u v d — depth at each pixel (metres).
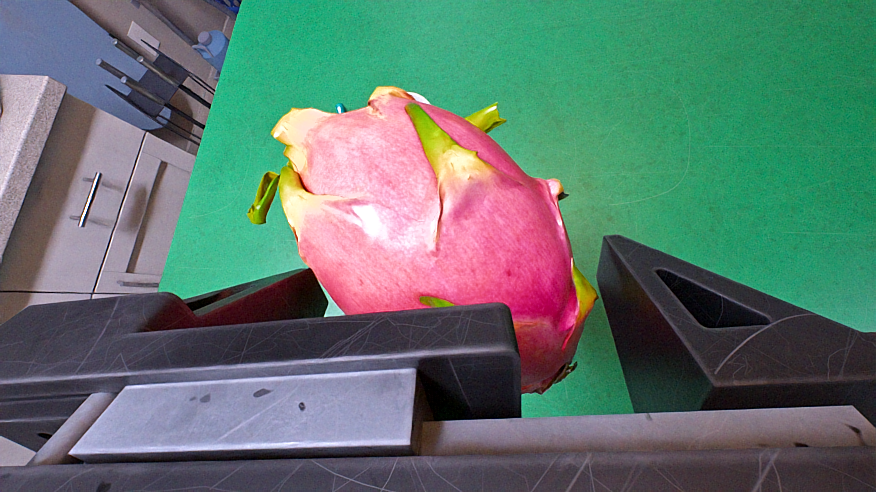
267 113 0.556
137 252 0.914
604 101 0.458
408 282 0.069
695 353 0.056
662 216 0.416
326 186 0.075
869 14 0.420
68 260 0.762
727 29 0.448
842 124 0.401
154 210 0.945
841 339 0.053
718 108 0.429
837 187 0.388
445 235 0.066
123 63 1.245
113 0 1.264
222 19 1.731
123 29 1.307
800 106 0.413
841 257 0.374
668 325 0.062
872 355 0.051
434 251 0.066
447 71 0.511
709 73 0.440
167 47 1.479
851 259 0.372
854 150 0.393
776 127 0.413
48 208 0.717
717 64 0.441
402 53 0.532
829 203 0.387
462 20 0.524
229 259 0.513
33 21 1.002
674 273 0.072
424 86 0.513
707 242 0.401
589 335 0.404
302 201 0.075
